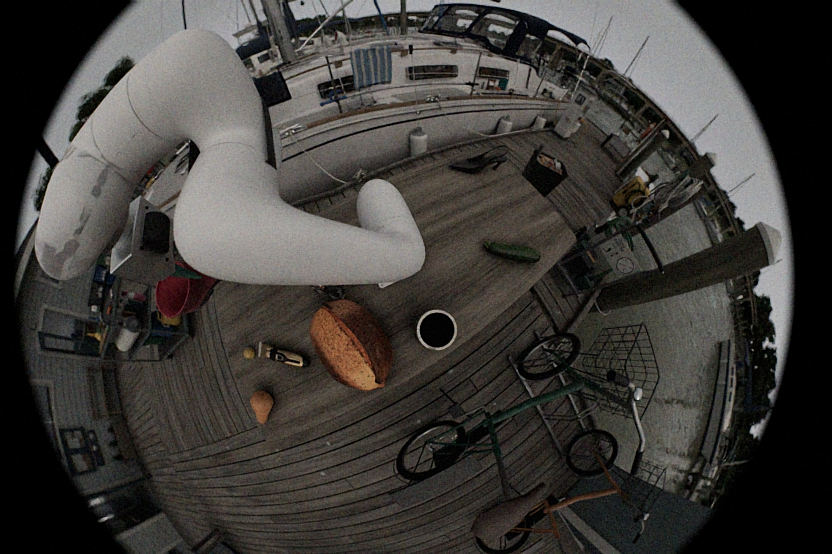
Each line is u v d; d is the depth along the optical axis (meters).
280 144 0.126
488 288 0.483
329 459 0.961
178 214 0.052
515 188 0.600
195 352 1.160
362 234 0.141
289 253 0.100
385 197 0.230
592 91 1.109
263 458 0.902
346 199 0.577
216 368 1.131
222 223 0.065
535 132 2.191
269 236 0.086
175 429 0.804
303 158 1.500
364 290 0.483
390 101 1.416
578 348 0.754
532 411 1.054
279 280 0.114
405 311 0.467
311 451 0.974
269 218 0.083
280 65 1.138
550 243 0.528
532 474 0.851
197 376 1.080
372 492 0.871
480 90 1.648
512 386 1.131
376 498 0.849
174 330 1.038
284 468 0.893
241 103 0.064
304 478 0.879
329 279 0.145
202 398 1.013
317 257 0.116
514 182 0.611
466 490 0.860
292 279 0.120
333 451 0.987
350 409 0.391
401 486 0.902
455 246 0.520
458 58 1.333
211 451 0.823
